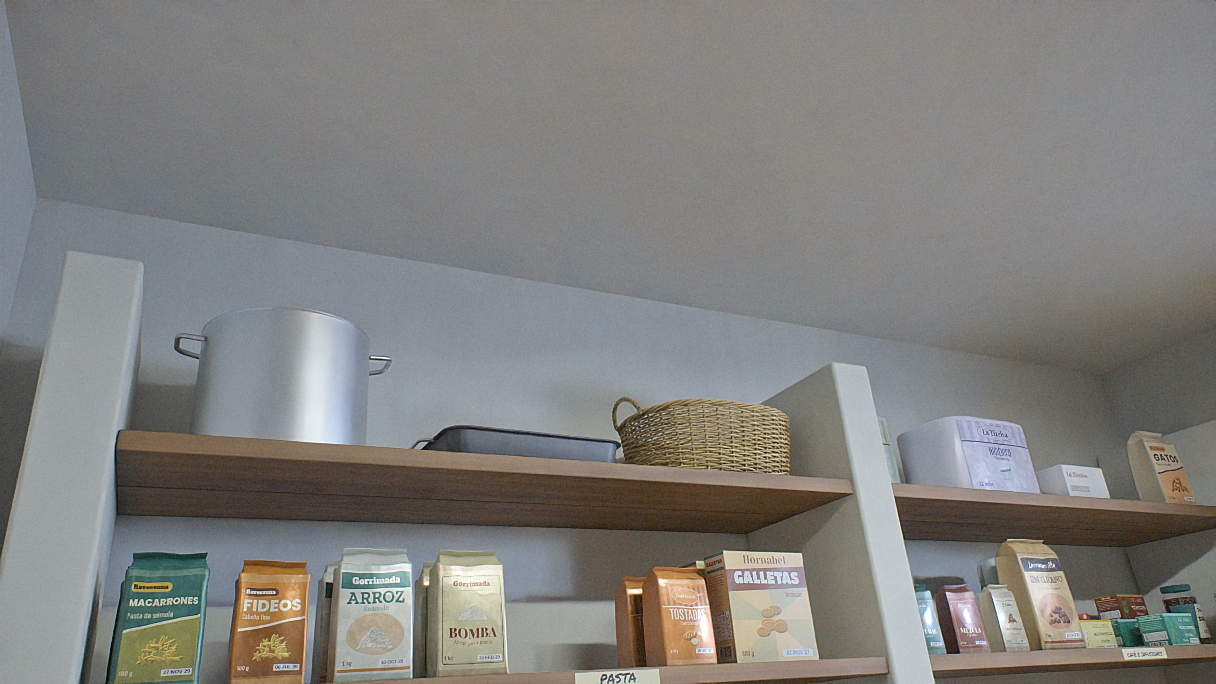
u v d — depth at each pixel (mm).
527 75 1430
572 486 1528
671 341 2187
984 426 2083
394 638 1281
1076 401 2863
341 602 1271
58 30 1273
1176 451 2559
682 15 1335
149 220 1710
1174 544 2534
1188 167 1839
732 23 1358
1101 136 1712
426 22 1310
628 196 1775
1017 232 2034
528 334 2002
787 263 2089
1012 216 1965
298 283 1798
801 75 1480
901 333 2531
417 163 1623
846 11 1354
